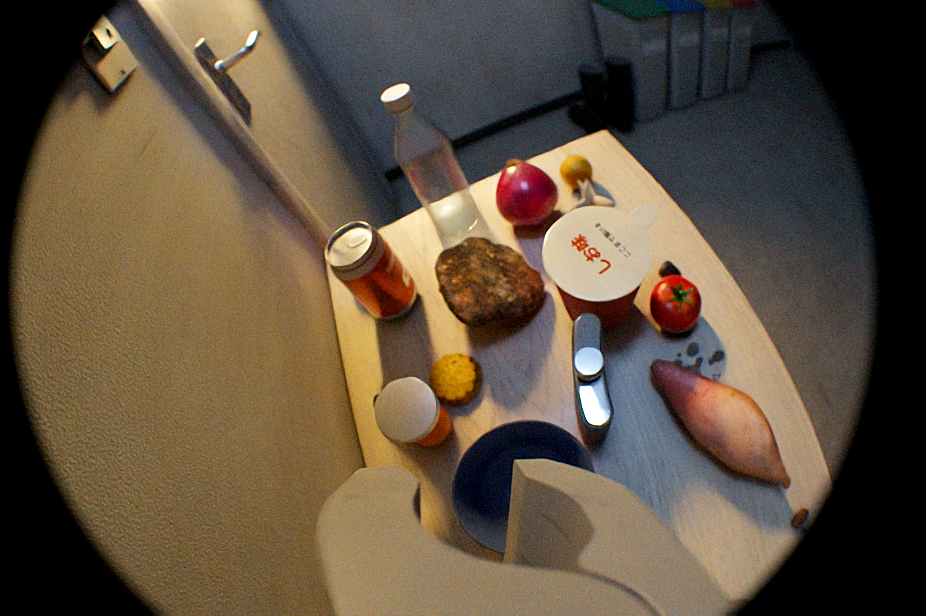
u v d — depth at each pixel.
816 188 1.028
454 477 0.314
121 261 0.193
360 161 1.302
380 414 0.345
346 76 1.302
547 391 0.389
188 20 0.362
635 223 0.331
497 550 0.270
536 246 0.479
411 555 0.066
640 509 0.076
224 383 0.259
